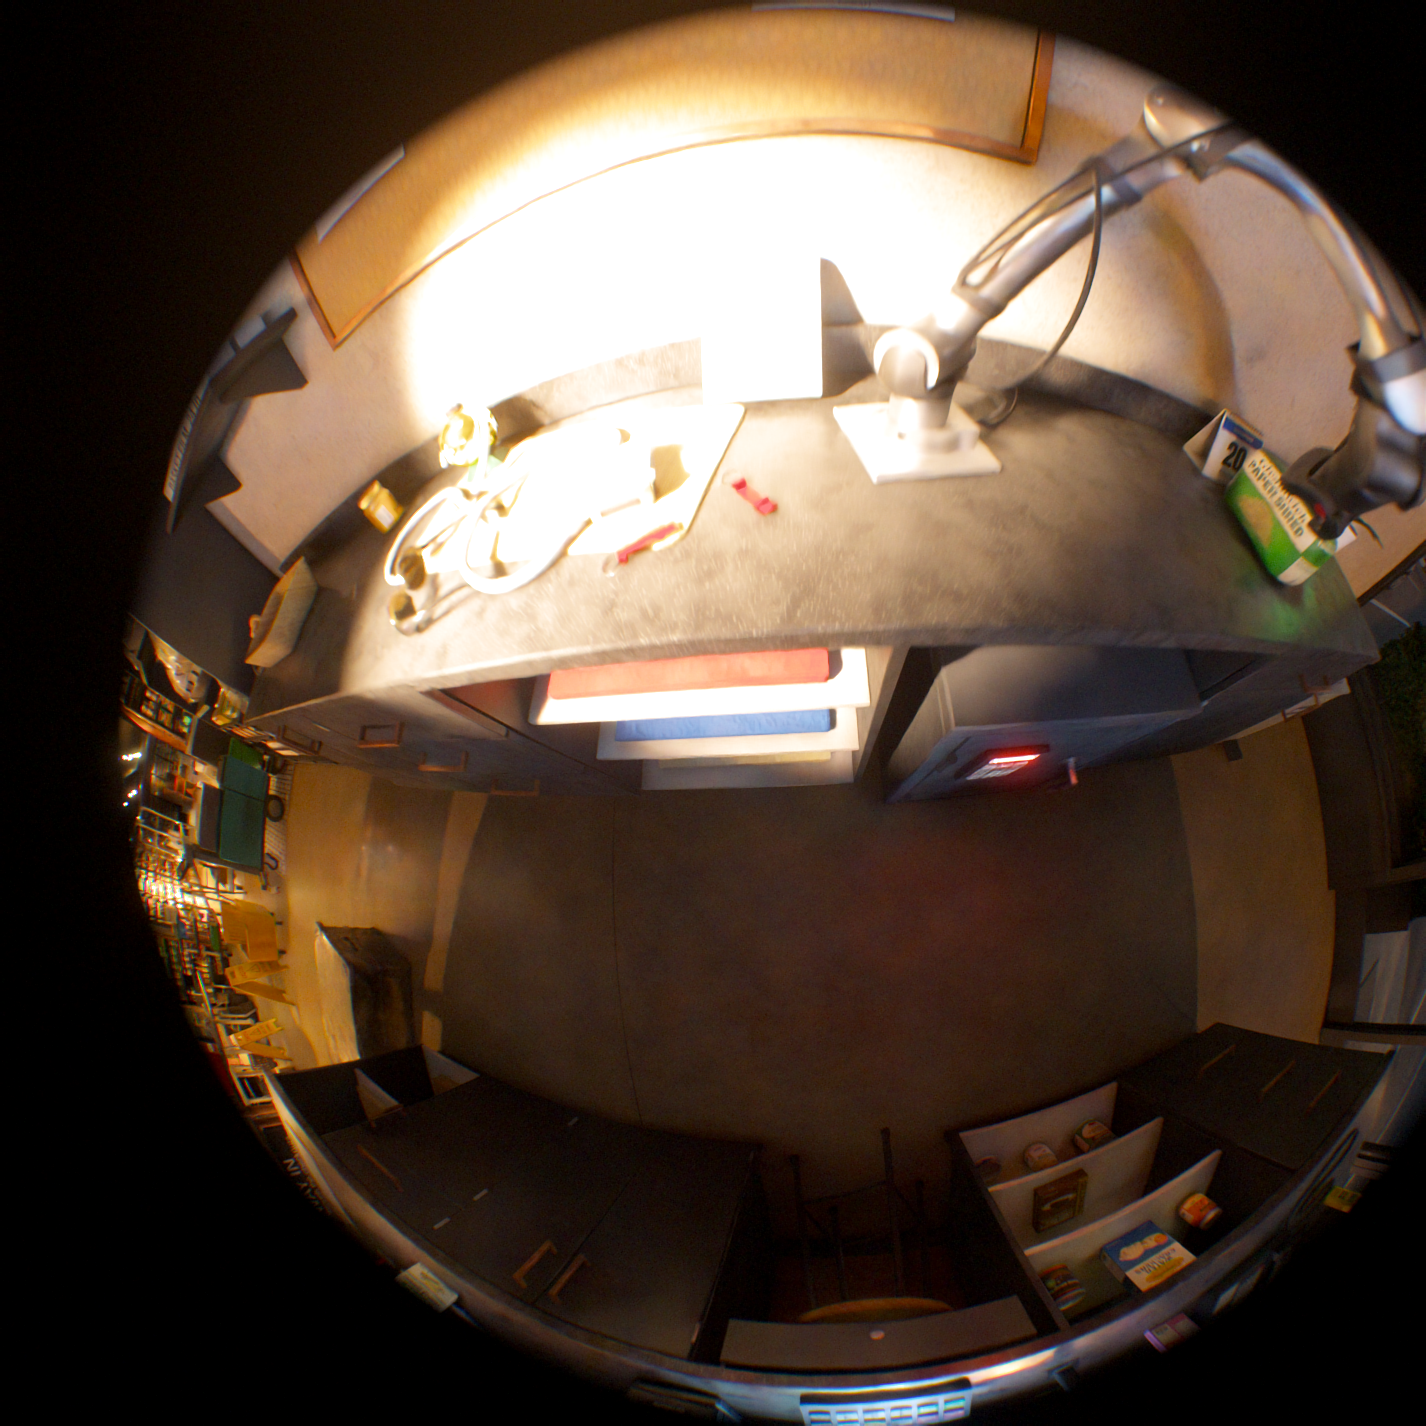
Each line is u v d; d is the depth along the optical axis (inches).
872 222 9.95
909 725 29.18
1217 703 22.72
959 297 8.14
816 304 13.25
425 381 11.00
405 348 7.89
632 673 22.60
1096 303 12.29
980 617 12.25
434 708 15.12
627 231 8.41
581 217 6.56
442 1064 24.54
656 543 13.07
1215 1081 18.16
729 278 11.85
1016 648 20.89
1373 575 24.41
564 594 12.57
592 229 7.54
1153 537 14.30
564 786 35.13
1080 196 2.97
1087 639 13.06
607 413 17.39
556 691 22.17
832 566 12.83
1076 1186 15.62
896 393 11.81
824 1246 21.31
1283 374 9.88
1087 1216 13.91
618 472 13.24
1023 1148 25.69
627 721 31.86
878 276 13.16
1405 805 22.41
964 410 16.97
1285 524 11.75
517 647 11.83
